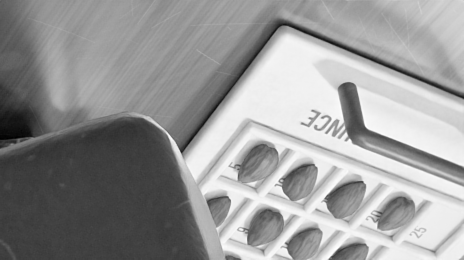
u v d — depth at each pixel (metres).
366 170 0.584
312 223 0.611
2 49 0.539
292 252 0.615
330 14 0.538
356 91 0.551
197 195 0.080
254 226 0.602
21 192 0.072
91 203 0.072
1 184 0.073
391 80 0.555
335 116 0.566
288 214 0.606
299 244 0.612
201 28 0.538
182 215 0.072
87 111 0.565
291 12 0.536
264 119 0.564
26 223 0.072
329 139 0.575
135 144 0.073
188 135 0.579
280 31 0.536
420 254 0.625
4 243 0.072
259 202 0.599
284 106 0.560
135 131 0.073
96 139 0.073
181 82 0.558
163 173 0.073
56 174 0.072
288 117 0.565
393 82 0.555
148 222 0.071
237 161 0.580
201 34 0.541
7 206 0.072
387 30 0.546
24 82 0.552
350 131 0.536
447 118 0.571
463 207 0.605
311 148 0.574
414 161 0.544
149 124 0.074
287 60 0.542
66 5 0.526
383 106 0.564
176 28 0.537
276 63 0.543
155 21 0.534
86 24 0.533
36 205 0.072
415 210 0.610
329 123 0.569
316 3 0.534
